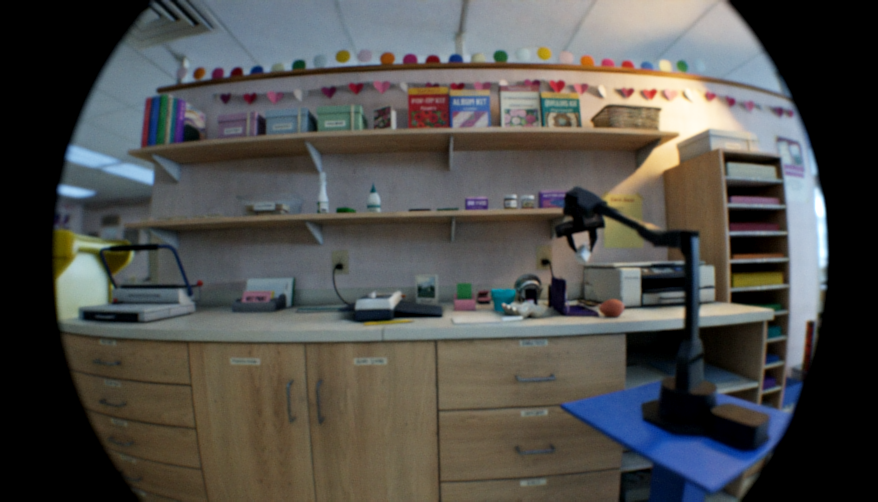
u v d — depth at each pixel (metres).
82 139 2.491
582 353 1.020
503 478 1.018
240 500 0.998
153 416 1.001
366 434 1.007
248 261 1.656
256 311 1.411
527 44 1.811
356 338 1.001
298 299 1.640
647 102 1.691
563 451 1.015
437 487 1.007
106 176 3.746
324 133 1.419
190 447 1.001
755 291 1.490
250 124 1.449
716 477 0.486
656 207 1.683
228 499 0.998
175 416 1.002
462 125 1.539
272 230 1.660
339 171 1.668
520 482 1.011
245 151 1.544
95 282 1.734
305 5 1.440
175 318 1.221
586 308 1.234
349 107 1.453
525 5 1.495
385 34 1.704
